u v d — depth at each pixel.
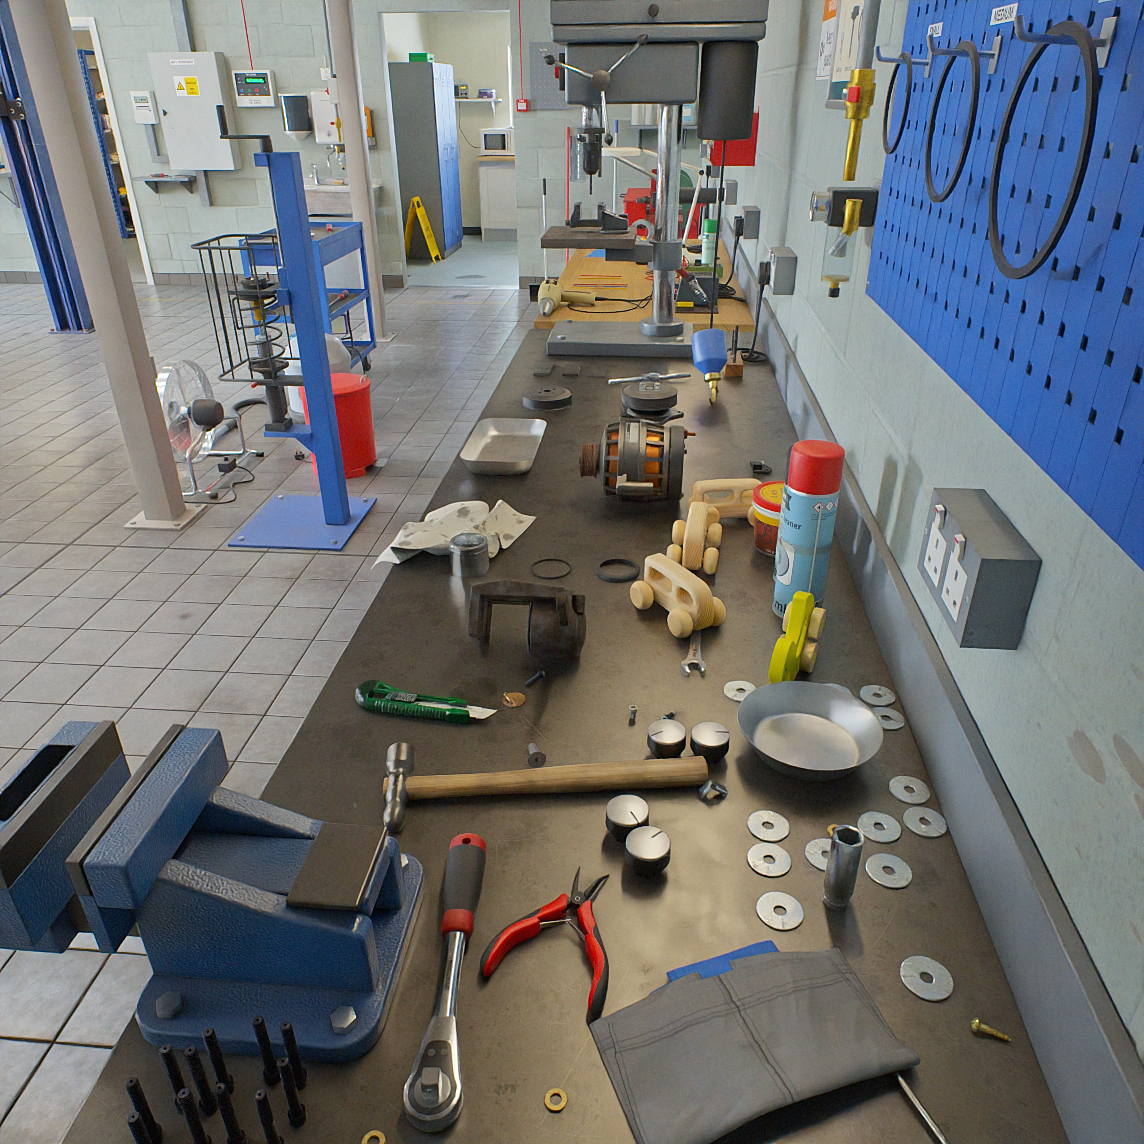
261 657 2.722
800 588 1.153
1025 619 0.732
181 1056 0.651
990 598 0.724
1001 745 0.771
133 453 3.439
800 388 1.802
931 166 0.936
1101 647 0.609
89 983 1.724
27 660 2.716
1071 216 0.612
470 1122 0.608
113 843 0.611
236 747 2.346
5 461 4.206
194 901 0.640
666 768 0.890
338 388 3.811
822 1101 0.619
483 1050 0.654
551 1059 0.647
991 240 0.678
